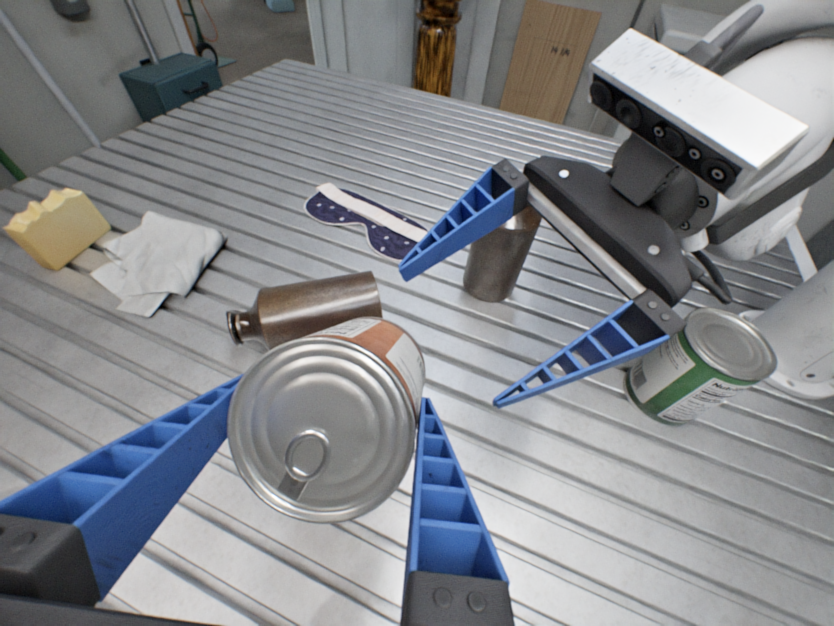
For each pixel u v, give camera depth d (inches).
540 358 16.00
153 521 4.61
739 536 12.03
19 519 3.47
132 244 17.71
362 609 10.13
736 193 5.81
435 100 33.42
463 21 67.76
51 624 2.61
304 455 6.27
